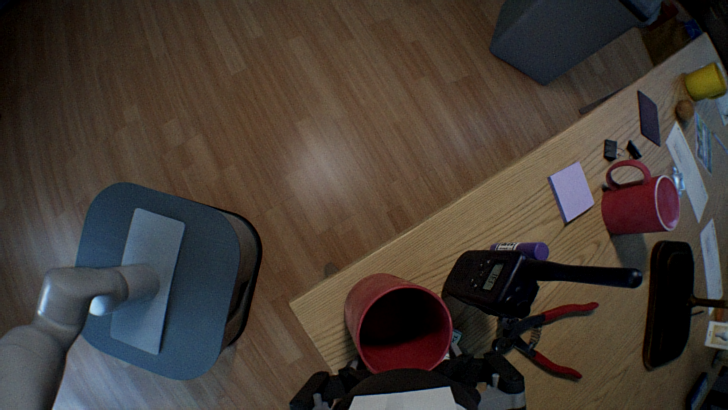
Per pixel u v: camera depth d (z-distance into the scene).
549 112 1.338
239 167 1.004
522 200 0.379
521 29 1.079
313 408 0.161
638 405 0.404
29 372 0.164
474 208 0.362
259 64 1.056
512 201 0.376
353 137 1.106
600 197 0.416
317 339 0.305
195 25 1.012
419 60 1.207
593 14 0.853
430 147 1.170
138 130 0.928
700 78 0.496
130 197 0.648
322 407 0.162
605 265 0.405
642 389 0.409
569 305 0.369
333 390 0.198
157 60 0.966
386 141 1.132
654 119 0.481
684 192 0.489
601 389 0.384
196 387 0.880
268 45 1.072
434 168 1.163
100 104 0.896
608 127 0.440
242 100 1.029
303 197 1.042
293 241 1.019
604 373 0.388
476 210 0.362
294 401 0.157
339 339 0.310
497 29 1.260
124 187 0.646
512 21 1.098
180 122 0.969
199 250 0.678
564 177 0.391
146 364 0.608
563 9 0.899
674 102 0.521
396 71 1.176
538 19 0.995
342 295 0.316
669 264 0.410
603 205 0.409
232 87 1.025
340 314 0.314
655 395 0.418
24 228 0.766
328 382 0.199
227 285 0.684
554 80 1.376
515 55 1.229
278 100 1.059
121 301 0.473
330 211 1.058
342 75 1.124
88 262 0.600
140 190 0.656
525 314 0.215
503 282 0.239
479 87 1.258
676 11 1.653
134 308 0.612
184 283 0.660
